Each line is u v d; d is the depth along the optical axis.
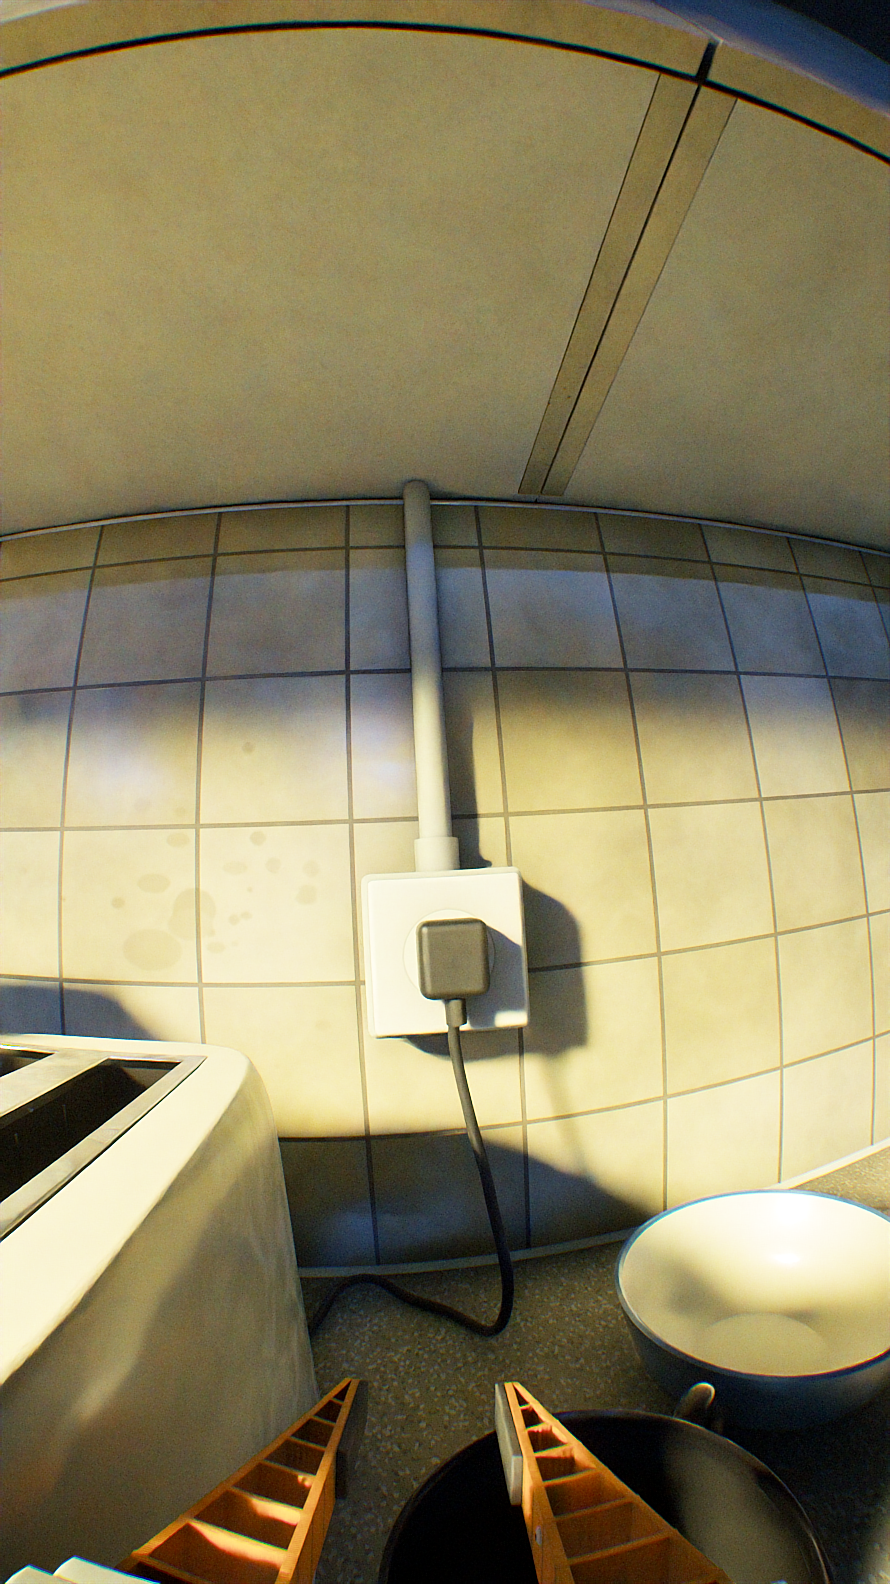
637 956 0.348
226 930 0.330
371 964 0.290
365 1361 0.206
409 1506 0.080
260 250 0.204
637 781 0.374
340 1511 0.115
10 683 0.351
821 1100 0.333
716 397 0.303
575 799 0.367
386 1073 0.320
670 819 0.370
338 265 0.219
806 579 0.431
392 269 0.224
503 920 0.298
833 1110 0.332
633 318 0.251
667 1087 0.330
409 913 0.295
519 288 0.236
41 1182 0.087
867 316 0.219
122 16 0.090
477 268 0.225
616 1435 0.103
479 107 0.143
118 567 0.377
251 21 0.102
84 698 0.354
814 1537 0.052
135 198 0.164
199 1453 0.059
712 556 0.424
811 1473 0.100
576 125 0.149
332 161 0.165
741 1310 0.199
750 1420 0.116
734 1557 0.066
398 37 0.114
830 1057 0.341
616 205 0.185
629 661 0.393
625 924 0.352
